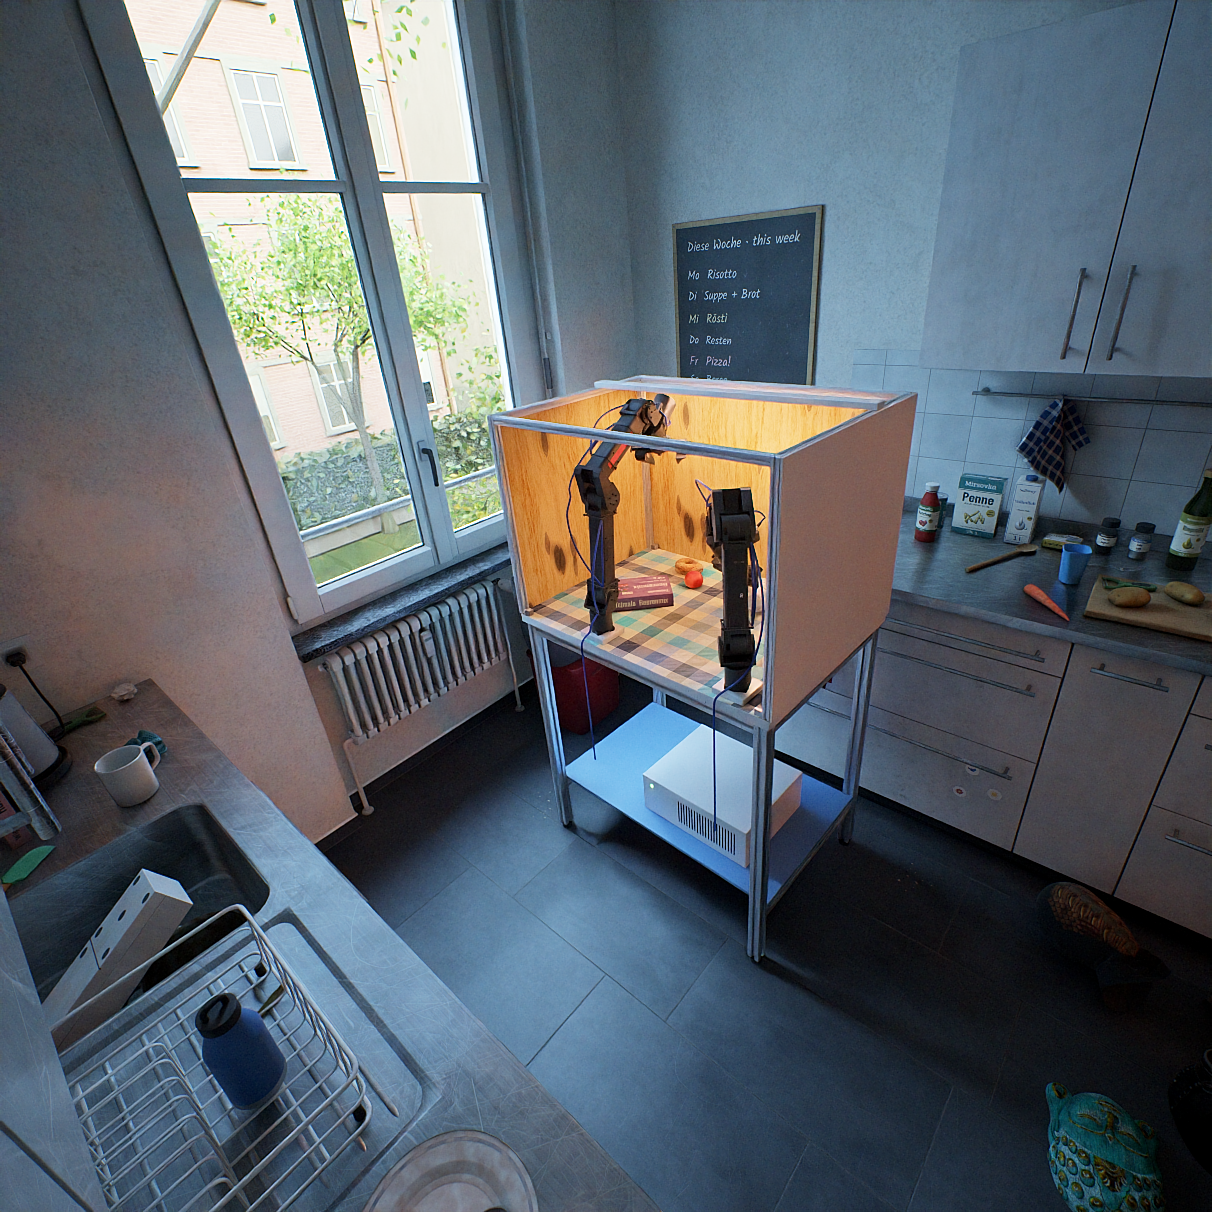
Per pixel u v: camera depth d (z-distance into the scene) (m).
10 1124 0.236
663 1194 1.409
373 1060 0.855
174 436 1.680
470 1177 0.725
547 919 2.025
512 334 2.507
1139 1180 1.310
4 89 1.310
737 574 1.408
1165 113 1.347
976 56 1.504
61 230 1.425
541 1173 0.729
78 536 1.584
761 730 1.463
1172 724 1.550
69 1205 0.245
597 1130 1.523
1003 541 2.074
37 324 1.434
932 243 2.003
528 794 2.512
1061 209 1.513
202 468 1.746
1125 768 1.660
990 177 1.574
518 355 2.554
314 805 2.269
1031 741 1.793
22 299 1.407
